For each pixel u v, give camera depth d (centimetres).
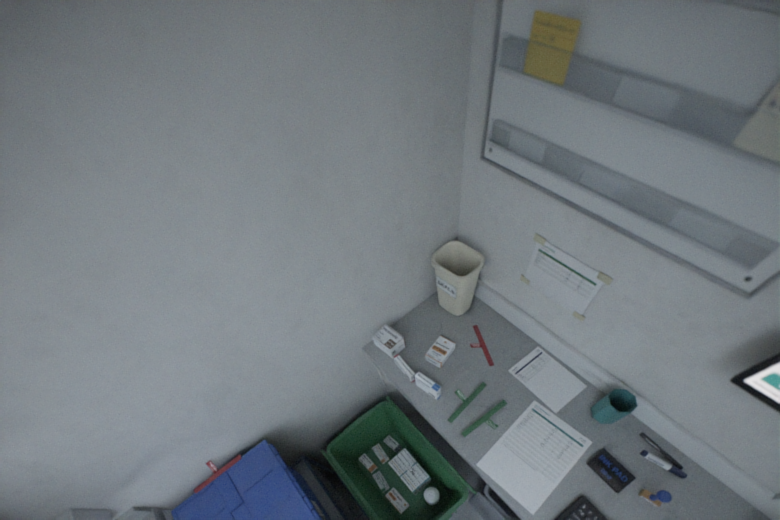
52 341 49.8
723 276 51.1
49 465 64.3
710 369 64.6
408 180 72.8
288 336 82.8
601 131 51.3
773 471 68.3
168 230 49.6
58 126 35.9
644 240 56.6
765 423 63.0
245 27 39.9
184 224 50.4
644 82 42.7
